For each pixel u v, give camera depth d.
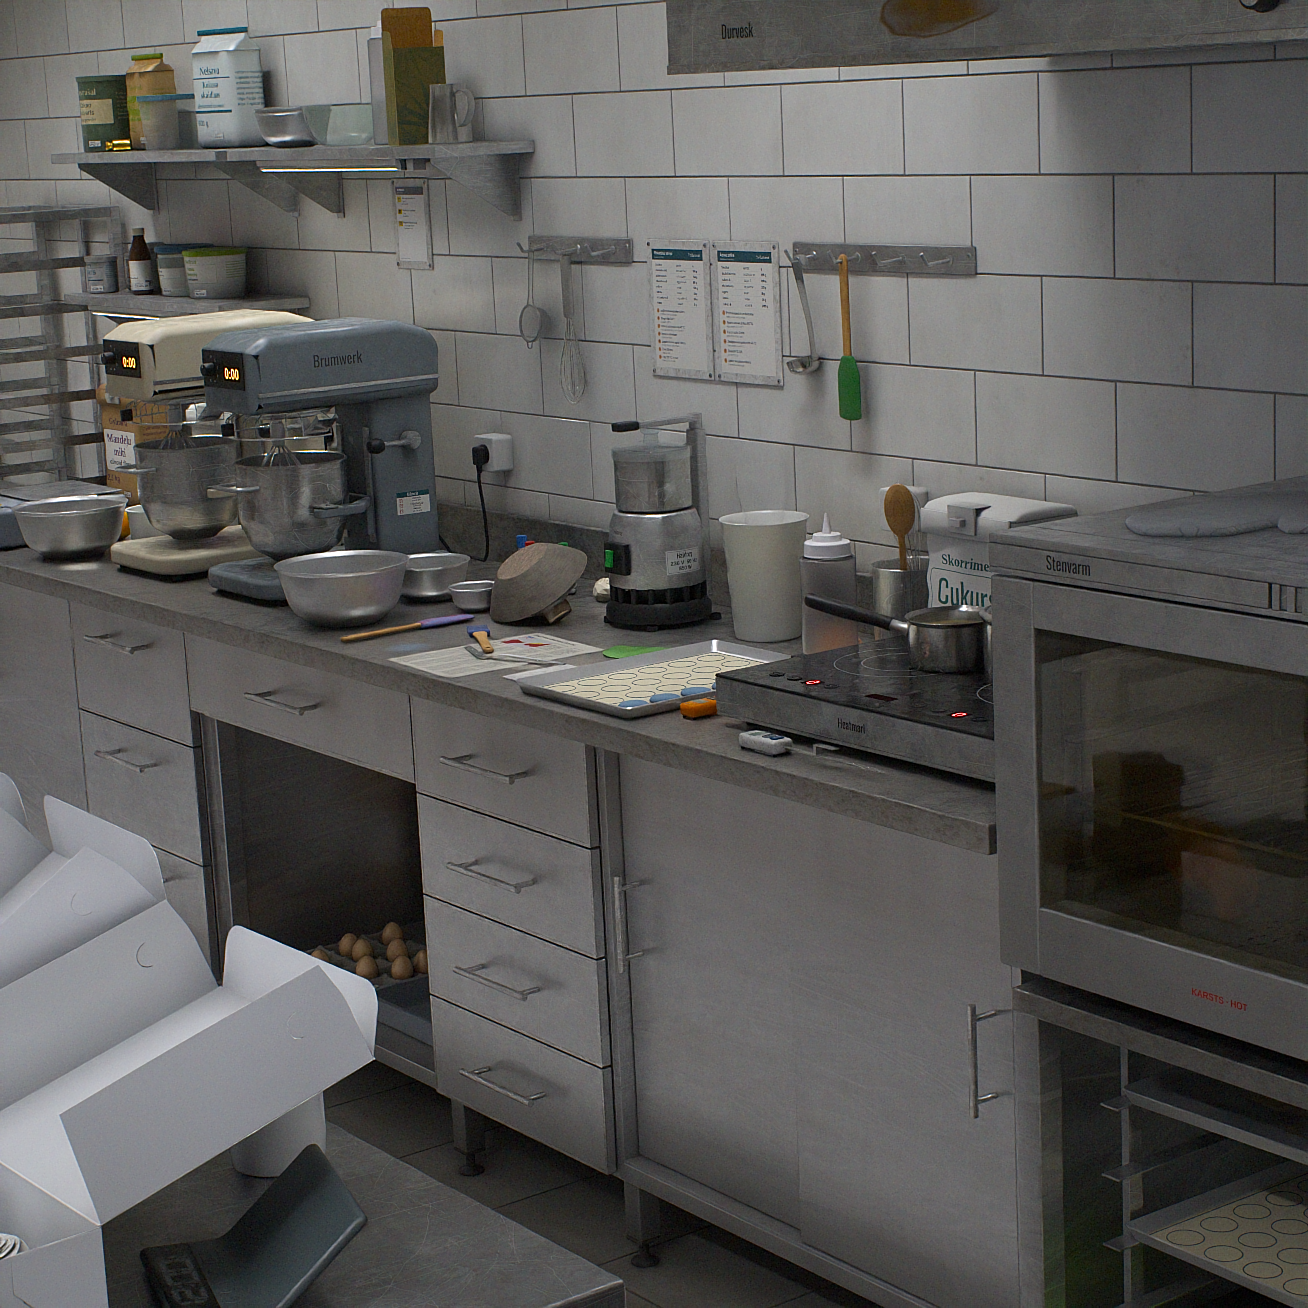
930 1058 3.594
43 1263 1.982
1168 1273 3.671
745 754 3.765
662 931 4.088
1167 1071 3.341
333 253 5.774
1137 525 3.122
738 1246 4.338
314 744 4.776
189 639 5.103
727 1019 3.990
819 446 4.591
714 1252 4.320
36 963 2.243
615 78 4.884
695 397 4.844
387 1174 2.353
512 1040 4.398
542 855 4.237
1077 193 4.024
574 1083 4.268
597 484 5.129
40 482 7.167
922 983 3.583
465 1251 2.189
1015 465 4.219
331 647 4.646
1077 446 4.106
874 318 4.428
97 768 5.531
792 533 4.473
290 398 5.027
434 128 5.108
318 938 5.386
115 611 5.273
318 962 2.210
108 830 2.370
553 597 4.723
